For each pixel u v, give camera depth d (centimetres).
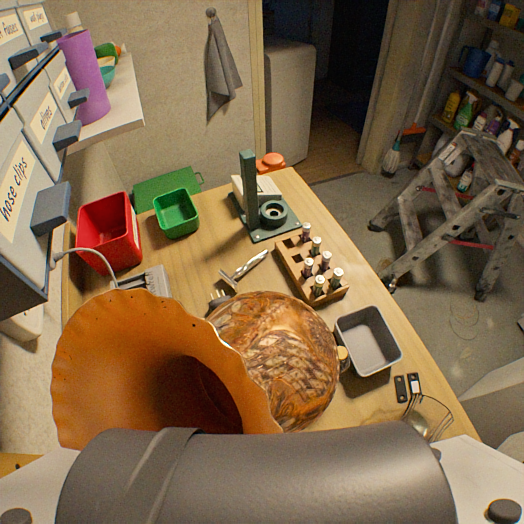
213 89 102.8
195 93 105.0
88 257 41.7
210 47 88.3
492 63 118.2
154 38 79.8
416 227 129.9
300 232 49.0
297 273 44.4
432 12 101.0
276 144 168.9
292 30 285.9
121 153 112.1
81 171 67.7
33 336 26.6
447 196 108.6
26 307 13.8
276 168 41.7
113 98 50.6
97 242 50.2
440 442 6.2
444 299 139.2
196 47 89.0
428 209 177.7
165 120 109.3
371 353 38.7
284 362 18.1
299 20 264.4
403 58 122.1
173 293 45.4
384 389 36.0
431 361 37.7
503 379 85.3
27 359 26.2
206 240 51.4
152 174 128.3
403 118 161.2
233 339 17.8
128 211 46.1
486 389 89.8
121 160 114.7
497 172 85.2
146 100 98.4
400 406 34.5
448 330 129.2
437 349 124.1
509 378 80.8
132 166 119.8
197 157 131.8
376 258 155.3
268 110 148.1
